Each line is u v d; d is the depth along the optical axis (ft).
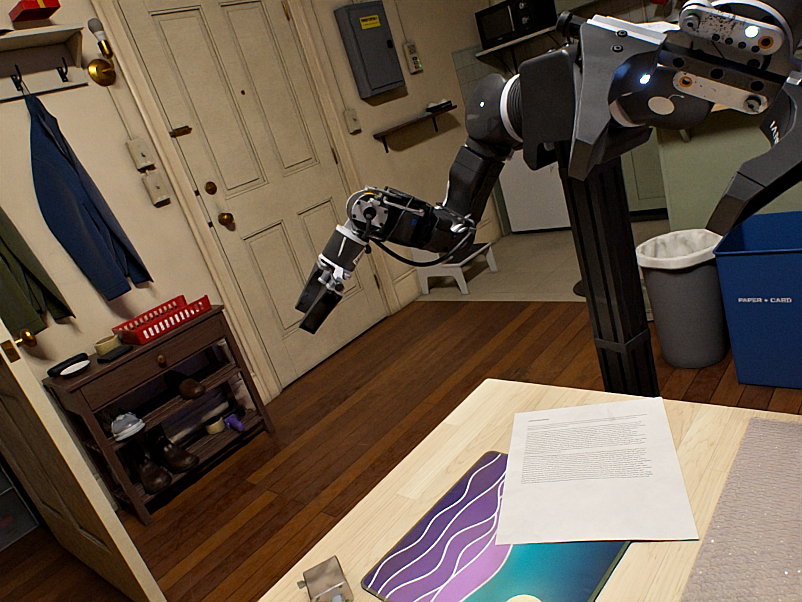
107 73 8.102
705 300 6.781
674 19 2.191
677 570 1.909
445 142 13.507
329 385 10.007
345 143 11.233
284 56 10.264
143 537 7.473
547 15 13.303
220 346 9.393
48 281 7.368
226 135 9.513
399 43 12.336
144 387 8.627
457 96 13.787
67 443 5.191
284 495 7.371
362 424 8.424
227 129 9.523
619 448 2.539
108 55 7.739
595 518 2.203
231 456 8.743
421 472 2.818
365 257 11.772
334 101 11.100
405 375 9.465
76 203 7.483
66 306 7.522
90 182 7.653
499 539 2.254
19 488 9.695
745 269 5.991
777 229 6.643
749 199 0.818
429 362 9.638
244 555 6.527
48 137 7.376
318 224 10.917
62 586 7.038
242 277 9.763
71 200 7.521
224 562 6.522
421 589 2.148
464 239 3.266
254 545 6.636
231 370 8.667
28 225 7.507
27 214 7.497
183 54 8.960
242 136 9.726
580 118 0.922
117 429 7.443
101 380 7.221
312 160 10.810
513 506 2.396
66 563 7.465
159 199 8.606
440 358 9.650
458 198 3.336
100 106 8.099
